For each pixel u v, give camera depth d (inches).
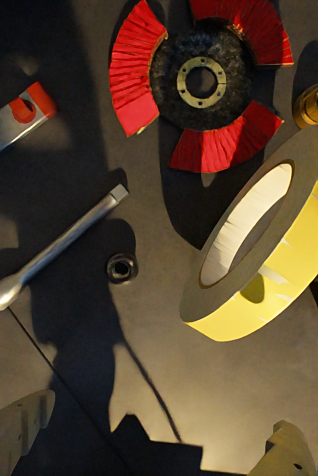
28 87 7.91
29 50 8.06
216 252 7.71
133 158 8.43
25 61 8.08
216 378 9.15
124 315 8.86
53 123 8.26
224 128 7.93
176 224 8.65
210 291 5.55
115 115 8.30
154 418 9.21
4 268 8.60
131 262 7.99
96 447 9.23
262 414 9.32
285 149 6.41
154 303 8.86
